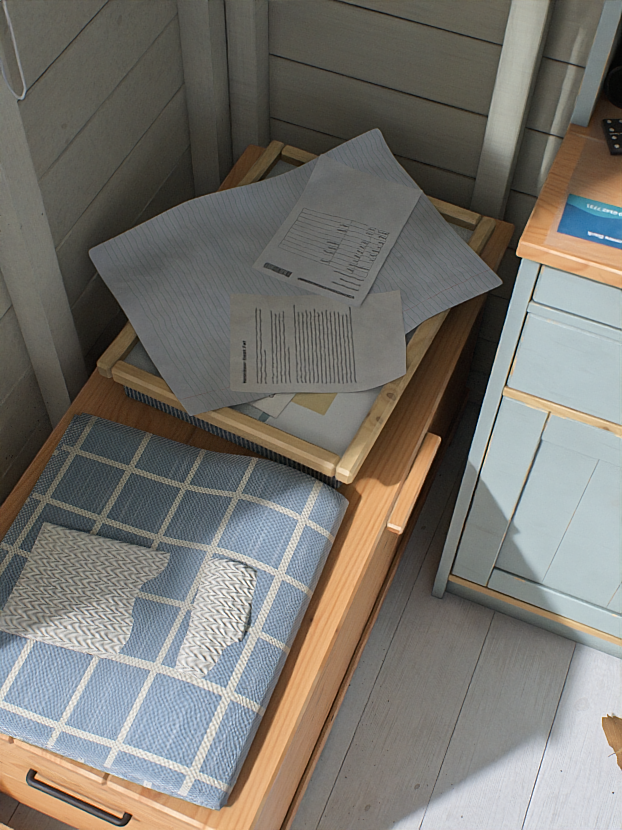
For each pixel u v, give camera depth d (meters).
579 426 1.173
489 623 1.612
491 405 1.206
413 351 1.231
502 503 1.355
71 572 1.114
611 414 1.135
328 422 1.190
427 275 1.304
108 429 1.223
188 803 1.006
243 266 1.311
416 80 1.423
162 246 1.323
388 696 1.543
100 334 1.491
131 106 1.346
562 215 0.986
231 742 1.013
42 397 1.387
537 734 1.517
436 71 1.399
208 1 1.349
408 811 1.452
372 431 1.165
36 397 1.371
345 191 1.385
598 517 1.305
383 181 1.390
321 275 1.313
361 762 1.488
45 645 1.072
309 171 1.397
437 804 1.458
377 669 1.566
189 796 0.987
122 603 1.096
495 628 1.609
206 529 1.130
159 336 1.239
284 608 1.090
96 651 1.067
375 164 1.405
